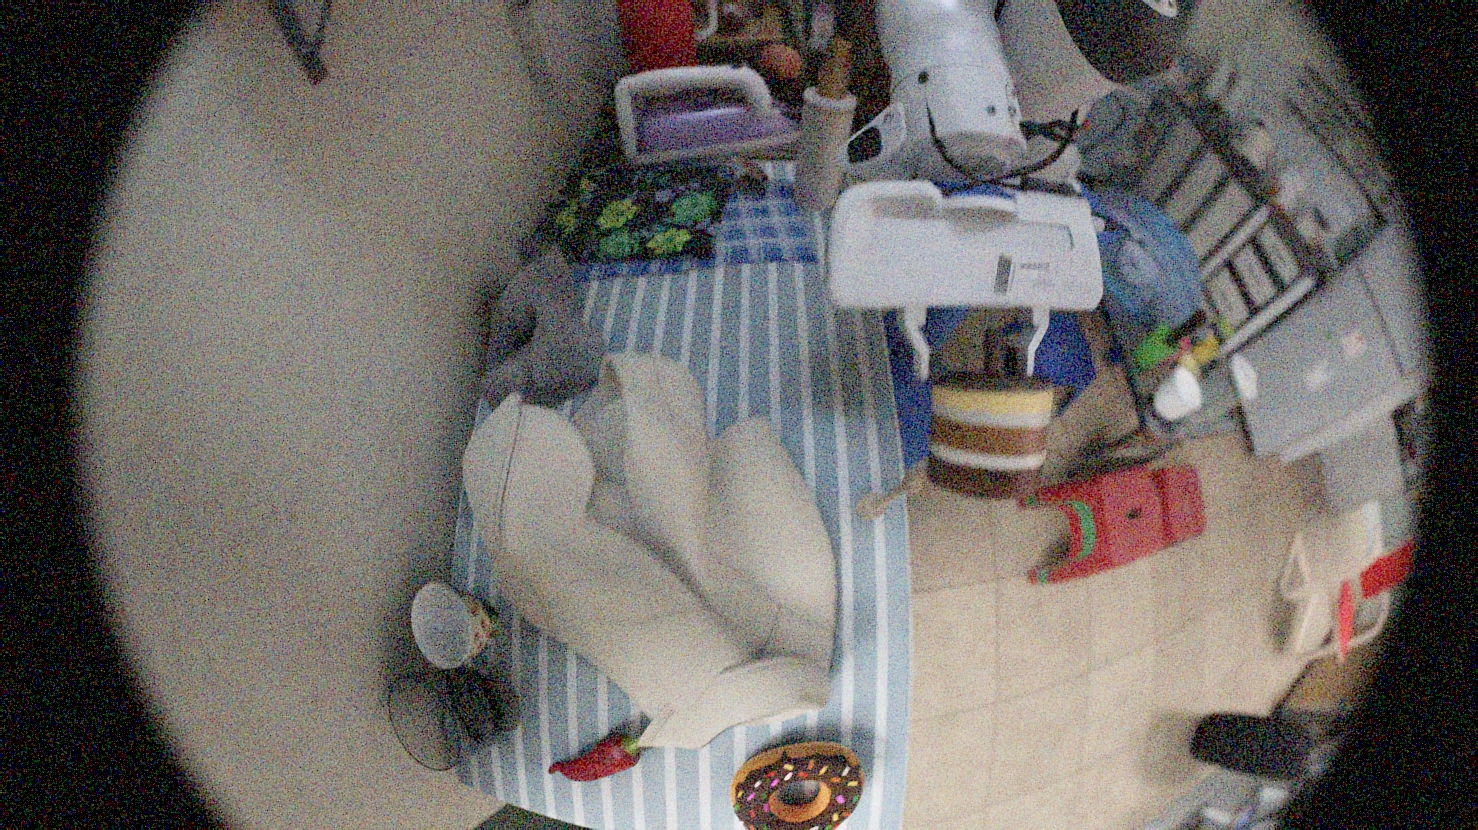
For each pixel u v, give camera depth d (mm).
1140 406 729
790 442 347
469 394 376
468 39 256
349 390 212
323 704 123
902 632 279
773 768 212
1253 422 1000
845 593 295
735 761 239
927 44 167
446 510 326
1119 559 673
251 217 102
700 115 489
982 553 1038
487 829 361
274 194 115
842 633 282
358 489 216
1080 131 348
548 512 240
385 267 241
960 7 147
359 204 197
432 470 311
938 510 1100
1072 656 868
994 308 1386
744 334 391
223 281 91
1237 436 1101
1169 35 75
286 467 148
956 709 853
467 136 311
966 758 779
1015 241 206
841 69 298
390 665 206
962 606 980
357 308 216
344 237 190
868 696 259
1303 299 670
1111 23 90
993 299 214
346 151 168
